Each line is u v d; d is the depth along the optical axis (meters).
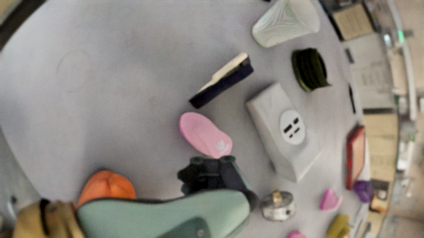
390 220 2.753
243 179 0.098
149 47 0.194
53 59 0.130
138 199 0.059
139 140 0.194
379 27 1.316
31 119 0.117
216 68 0.238
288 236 0.328
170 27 0.205
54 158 0.137
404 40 0.947
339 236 0.487
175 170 0.215
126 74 0.183
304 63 0.288
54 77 0.134
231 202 0.071
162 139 0.207
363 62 1.612
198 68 0.226
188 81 0.221
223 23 0.241
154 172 0.202
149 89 0.198
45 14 0.106
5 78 0.079
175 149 0.215
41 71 0.121
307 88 0.316
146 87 0.196
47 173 0.129
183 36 0.214
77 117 0.155
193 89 0.224
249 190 0.087
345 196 0.494
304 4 0.195
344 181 0.469
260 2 0.277
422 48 0.814
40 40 0.111
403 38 0.933
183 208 0.060
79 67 0.152
